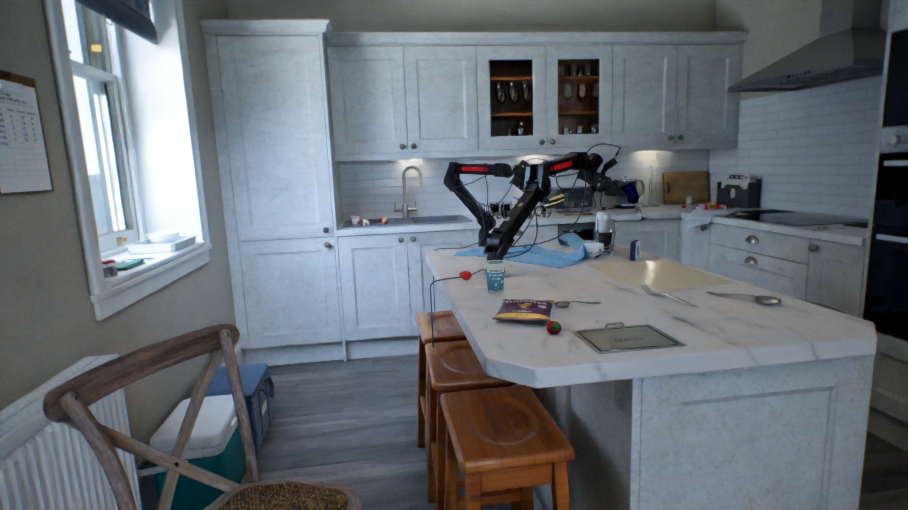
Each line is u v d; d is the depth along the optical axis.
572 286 1.600
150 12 2.569
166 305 2.303
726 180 3.973
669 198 4.266
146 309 2.108
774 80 2.932
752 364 1.037
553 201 2.259
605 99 3.761
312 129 3.224
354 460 2.312
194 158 2.738
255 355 3.454
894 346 2.194
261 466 2.292
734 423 1.117
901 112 2.104
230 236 3.256
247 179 3.221
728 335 1.111
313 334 3.434
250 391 2.347
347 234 3.341
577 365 0.982
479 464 1.131
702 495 1.135
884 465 2.129
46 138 1.534
